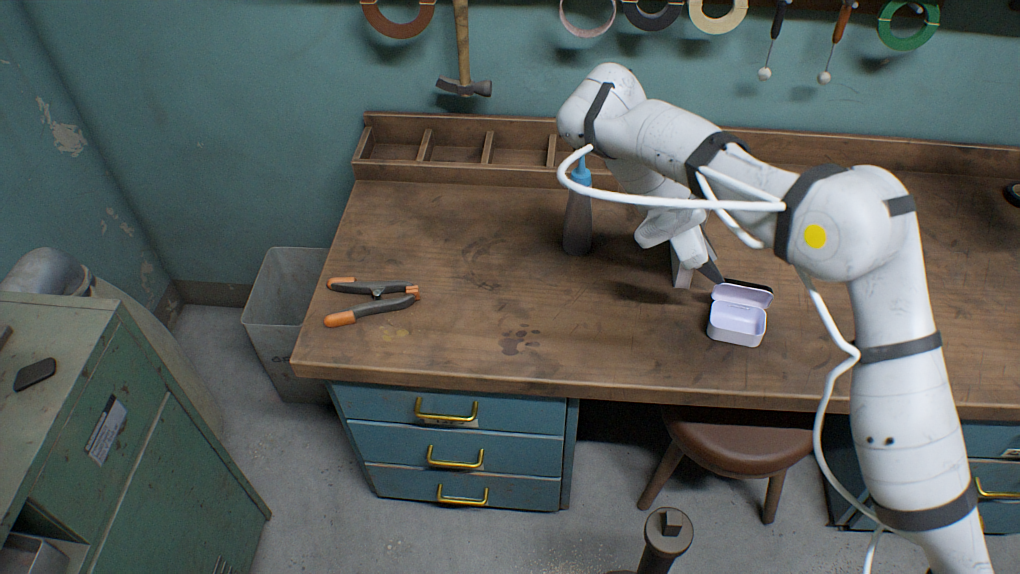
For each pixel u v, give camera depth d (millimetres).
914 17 1104
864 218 535
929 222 1255
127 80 1380
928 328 580
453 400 1154
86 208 1507
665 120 694
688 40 1210
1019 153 1285
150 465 1014
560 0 1110
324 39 1275
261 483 1592
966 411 1009
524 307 1139
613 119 732
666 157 688
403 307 1132
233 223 1681
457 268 1198
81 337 885
